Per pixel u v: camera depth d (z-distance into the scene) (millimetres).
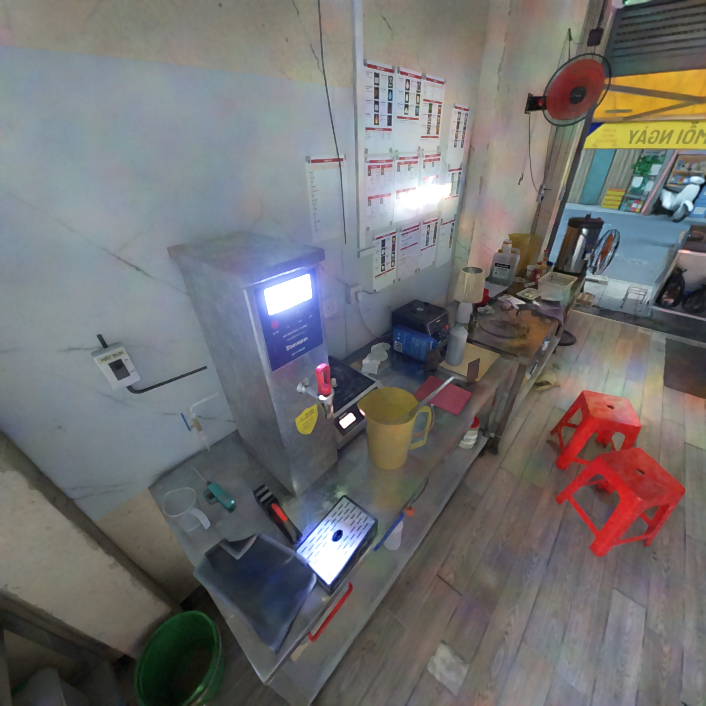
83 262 716
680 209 7714
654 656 1182
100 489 935
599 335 3258
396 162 1417
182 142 778
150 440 1004
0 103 539
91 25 588
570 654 1206
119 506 1006
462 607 1357
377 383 1308
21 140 575
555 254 5708
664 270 3231
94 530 918
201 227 889
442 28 1329
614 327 3391
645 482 1357
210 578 802
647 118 3829
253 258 637
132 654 1123
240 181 924
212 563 822
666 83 3095
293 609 739
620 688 1114
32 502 711
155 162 751
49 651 989
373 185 1359
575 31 2513
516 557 1519
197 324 986
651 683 1119
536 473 1910
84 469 880
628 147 4093
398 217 1580
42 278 672
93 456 886
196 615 1186
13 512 688
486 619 1317
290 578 788
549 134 2928
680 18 2402
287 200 1068
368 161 1284
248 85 842
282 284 637
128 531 1064
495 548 1558
